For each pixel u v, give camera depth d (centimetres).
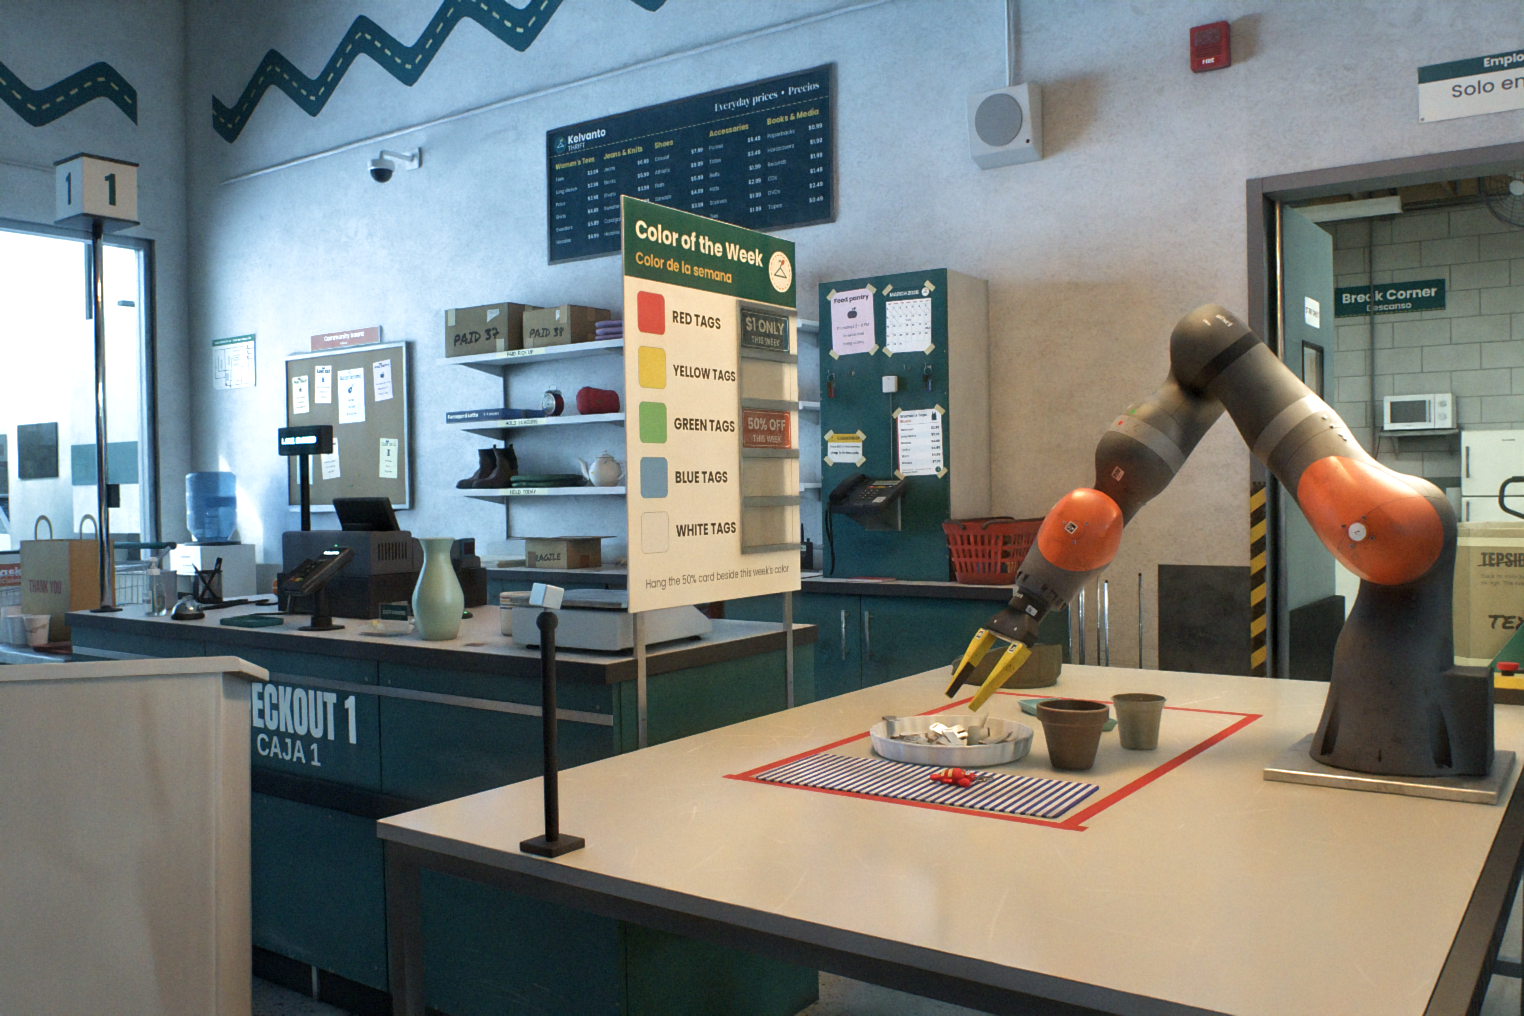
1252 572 393.6
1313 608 415.2
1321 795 177.6
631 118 537.1
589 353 541.9
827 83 479.8
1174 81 404.1
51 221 675.9
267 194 692.9
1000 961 118.4
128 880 217.8
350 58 647.4
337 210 656.8
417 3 616.1
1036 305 434.2
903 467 425.4
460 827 169.3
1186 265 403.9
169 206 732.5
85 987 213.1
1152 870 145.2
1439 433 906.5
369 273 642.7
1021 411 438.6
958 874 145.4
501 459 571.9
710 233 259.1
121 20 706.9
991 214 442.8
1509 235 910.1
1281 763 190.6
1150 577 413.8
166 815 221.1
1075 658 429.7
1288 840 155.8
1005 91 424.6
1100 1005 112.1
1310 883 138.9
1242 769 194.9
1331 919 127.3
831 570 415.0
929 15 454.4
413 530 628.1
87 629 352.0
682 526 251.5
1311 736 210.0
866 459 433.8
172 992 216.2
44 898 214.1
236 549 685.4
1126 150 414.1
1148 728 210.3
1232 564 398.3
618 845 159.8
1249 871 143.9
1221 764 198.7
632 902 146.7
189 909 219.2
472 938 261.2
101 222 351.6
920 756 201.2
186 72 738.1
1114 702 213.3
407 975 172.4
